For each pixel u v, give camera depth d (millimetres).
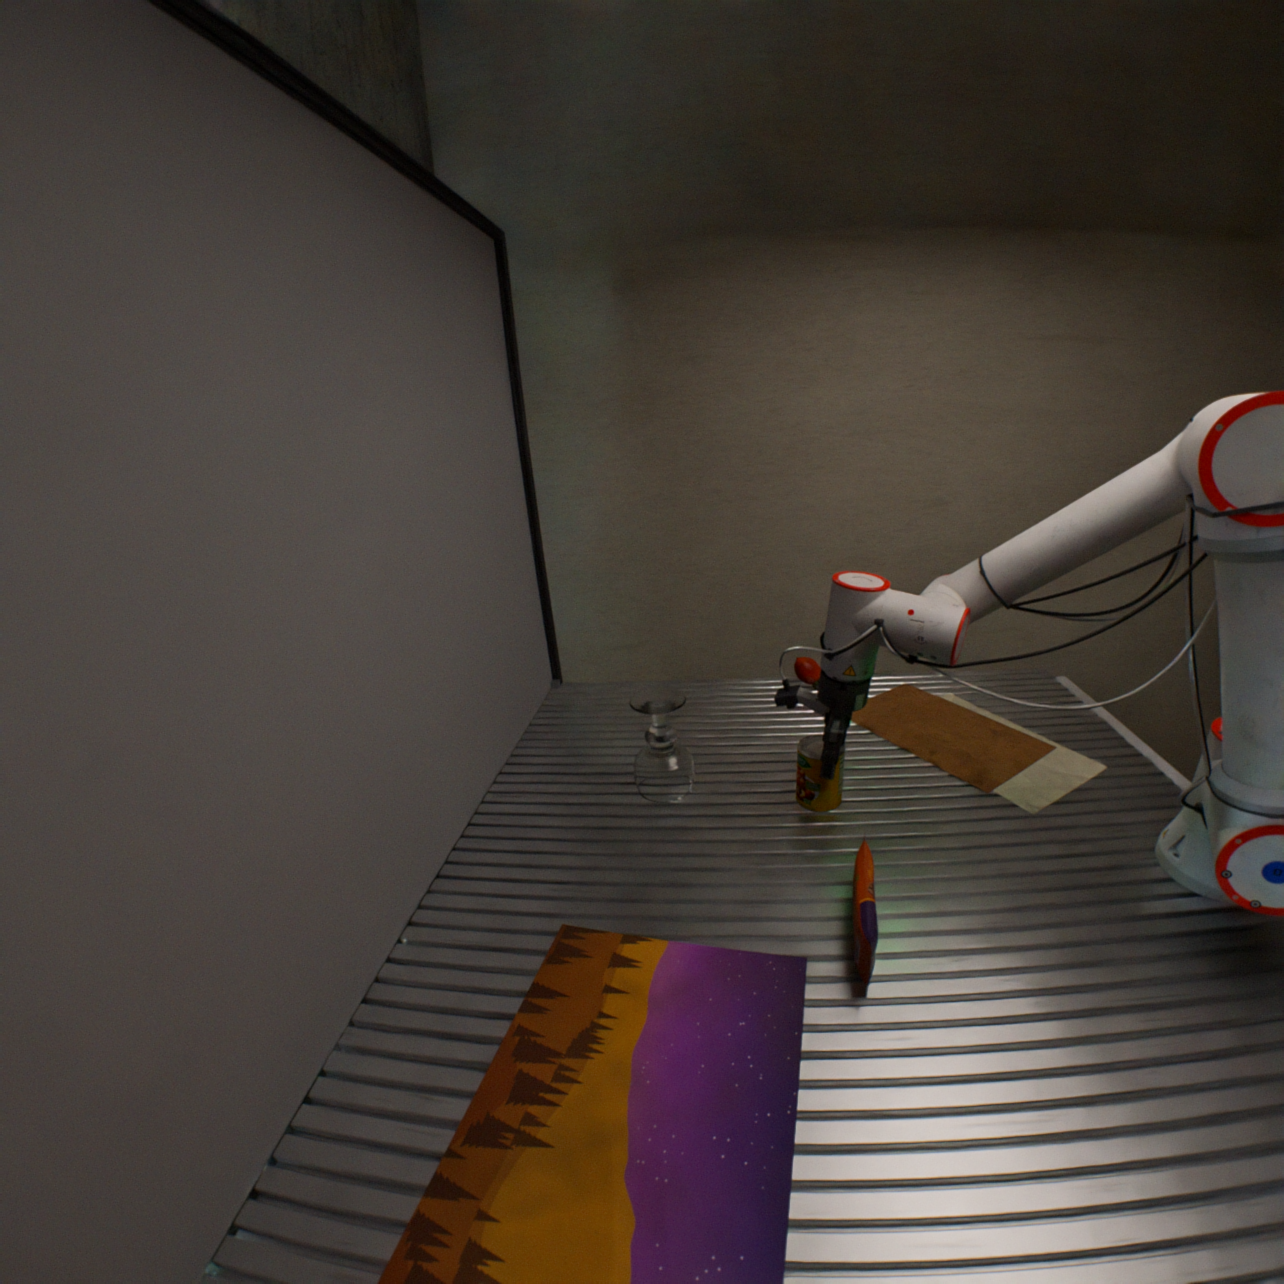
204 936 426
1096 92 1103
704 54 1154
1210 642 1580
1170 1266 332
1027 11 1054
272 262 512
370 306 685
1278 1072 444
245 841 482
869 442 1466
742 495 1544
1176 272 1231
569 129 1236
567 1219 415
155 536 403
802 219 1280
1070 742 1029
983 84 1126
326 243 591
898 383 1405
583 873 822
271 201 502
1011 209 1225
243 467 494
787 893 760
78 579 342
